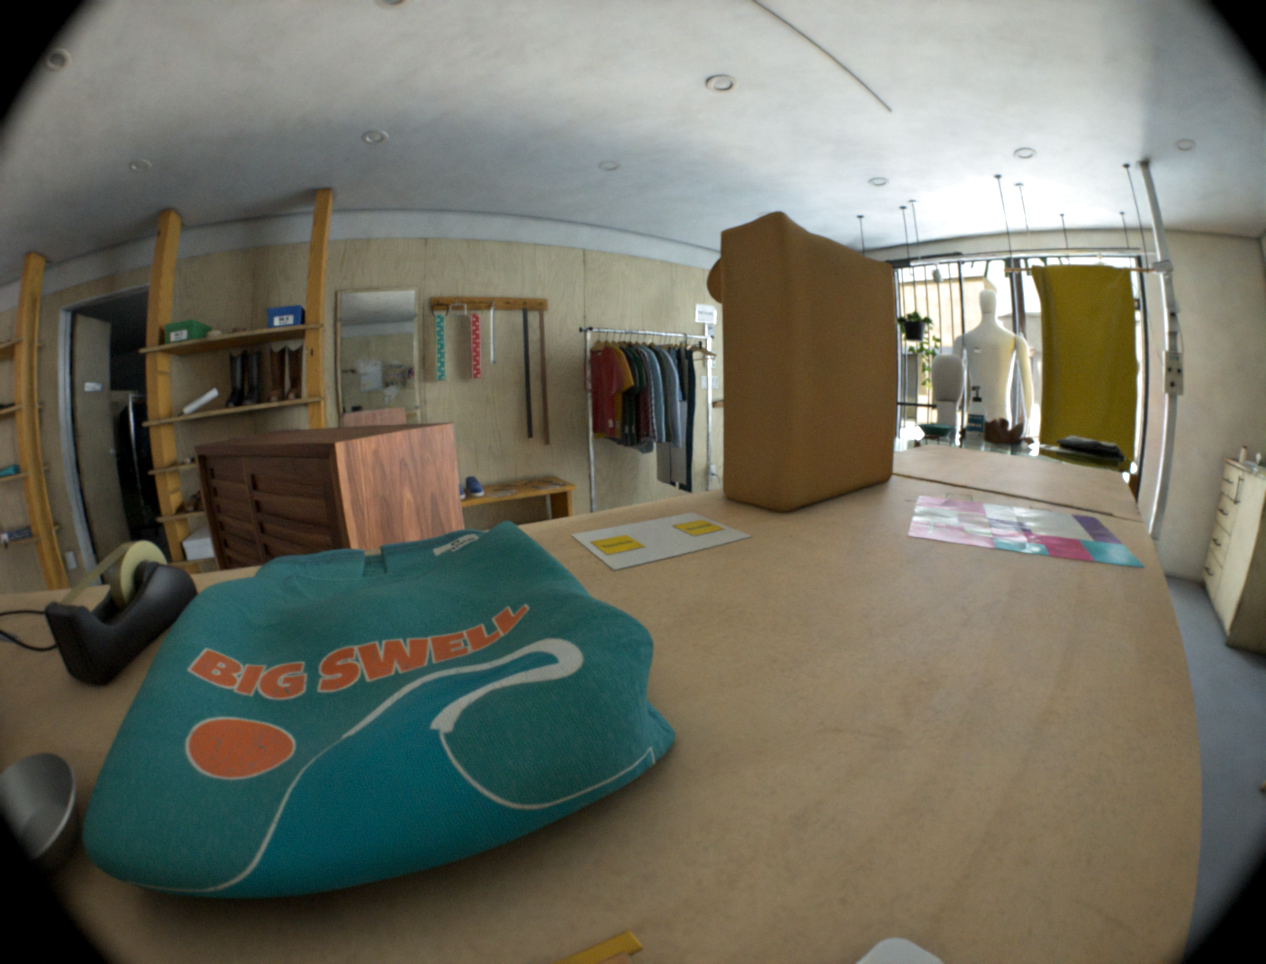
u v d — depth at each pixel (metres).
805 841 0.114
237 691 0.125
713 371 4.020
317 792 0.084
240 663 0.147
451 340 2.717
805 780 0.145
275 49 0.635
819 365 0.532
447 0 0.739
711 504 0.585
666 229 3.292
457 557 0.354
